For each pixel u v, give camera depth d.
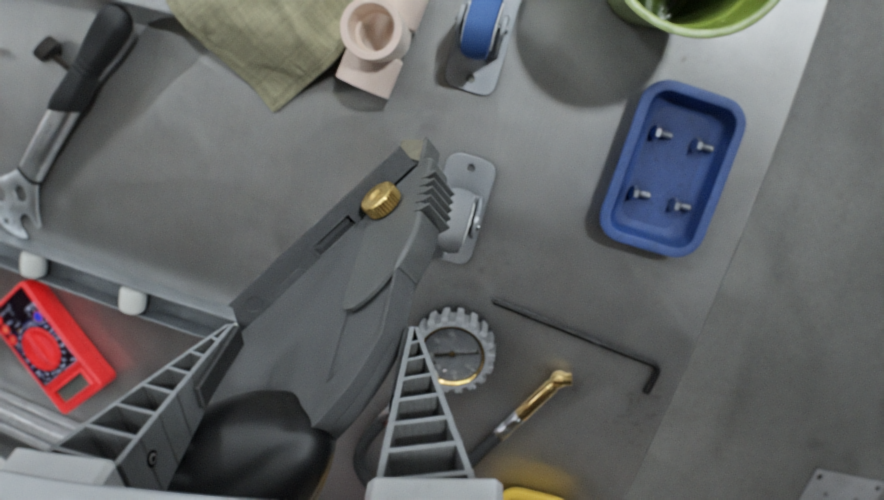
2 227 0.452
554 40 0.393
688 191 0.411
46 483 0.083
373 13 0.358
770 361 1.339
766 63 0.389
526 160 0.415
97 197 0.440
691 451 1.412
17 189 0.442
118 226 0.445
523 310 0.441
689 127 0.400
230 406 0.155
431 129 0.413
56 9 0.403
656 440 1.408
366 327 0.173
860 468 1.408
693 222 0.407
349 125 0.416
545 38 0.393
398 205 0.211
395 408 0.133
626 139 0.388
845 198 1.231
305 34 0.367
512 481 0.486
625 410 0.463
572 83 0.400
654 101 0.393
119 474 0.109
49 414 0.491
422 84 0.406
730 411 1.379
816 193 1.232
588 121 0.406
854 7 1.125
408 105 0.410
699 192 0.407
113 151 0.430
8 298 0.444
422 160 0.230
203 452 0.143
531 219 0.426
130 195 0.438
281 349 0.190
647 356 0.450
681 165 0.407
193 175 0.431
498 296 0.443
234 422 0.149
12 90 0.421
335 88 0.409
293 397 0.164
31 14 0.404
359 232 0.217
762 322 1.315
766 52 0.387
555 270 0.436
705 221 0.398
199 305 0.443
